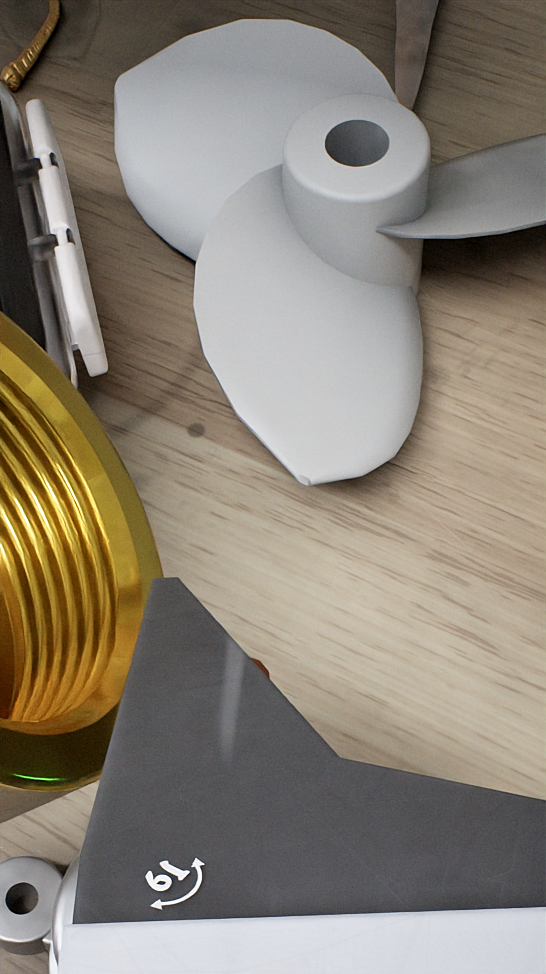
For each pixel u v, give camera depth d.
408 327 0.396
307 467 0.362
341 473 0.367
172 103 0.421
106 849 0.092
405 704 0.361
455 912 0.081
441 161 0.440
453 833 0.089
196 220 0.417
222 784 0.098
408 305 0.400
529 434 0.394
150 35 0.473
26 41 0.476
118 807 0.097
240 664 0.118
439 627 0.370
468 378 0.404
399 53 0.450
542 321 0.411
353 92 0.399
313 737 0.104
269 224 0.384
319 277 0.386
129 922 0.083
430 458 0.393
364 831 0.091
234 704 0.110
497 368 0.405
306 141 0.376
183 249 0.420
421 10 0.459
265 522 0.388
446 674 0.364
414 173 0.369
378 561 0.380
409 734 0.358
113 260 0.432
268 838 0.091
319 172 0.371
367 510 0.387
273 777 0.099
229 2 0.477
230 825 0.093
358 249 0.382
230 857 0.090
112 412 0.407
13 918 0.335
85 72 0.468
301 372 0.374
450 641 0.368
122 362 0.415
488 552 0.379
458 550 0.380
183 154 0.419
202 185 0.417
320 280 0.386
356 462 0.370
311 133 0.377
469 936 0.079
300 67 0.407
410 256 0.393
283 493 0.391
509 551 0.378
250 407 0.362
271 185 0.385
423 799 0.094
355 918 0.081
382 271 0.390
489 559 0.378
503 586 0.374
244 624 0.375
